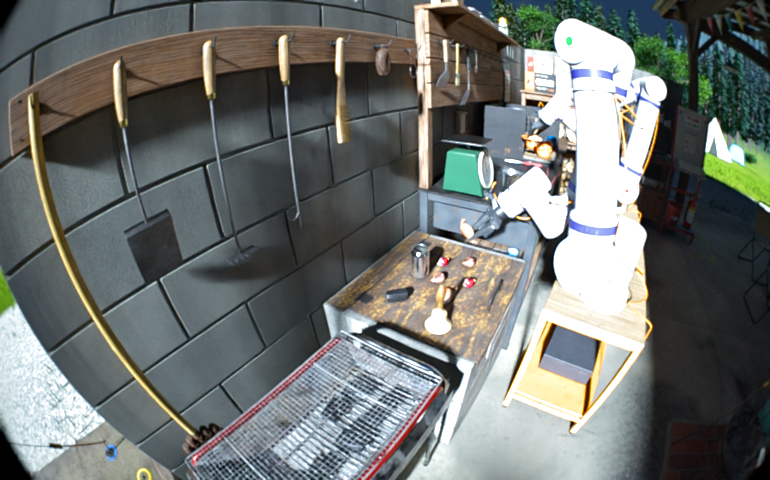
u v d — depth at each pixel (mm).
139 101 387
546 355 1123
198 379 624
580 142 650
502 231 1284
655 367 1087
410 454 505
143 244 431
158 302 516
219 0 443
